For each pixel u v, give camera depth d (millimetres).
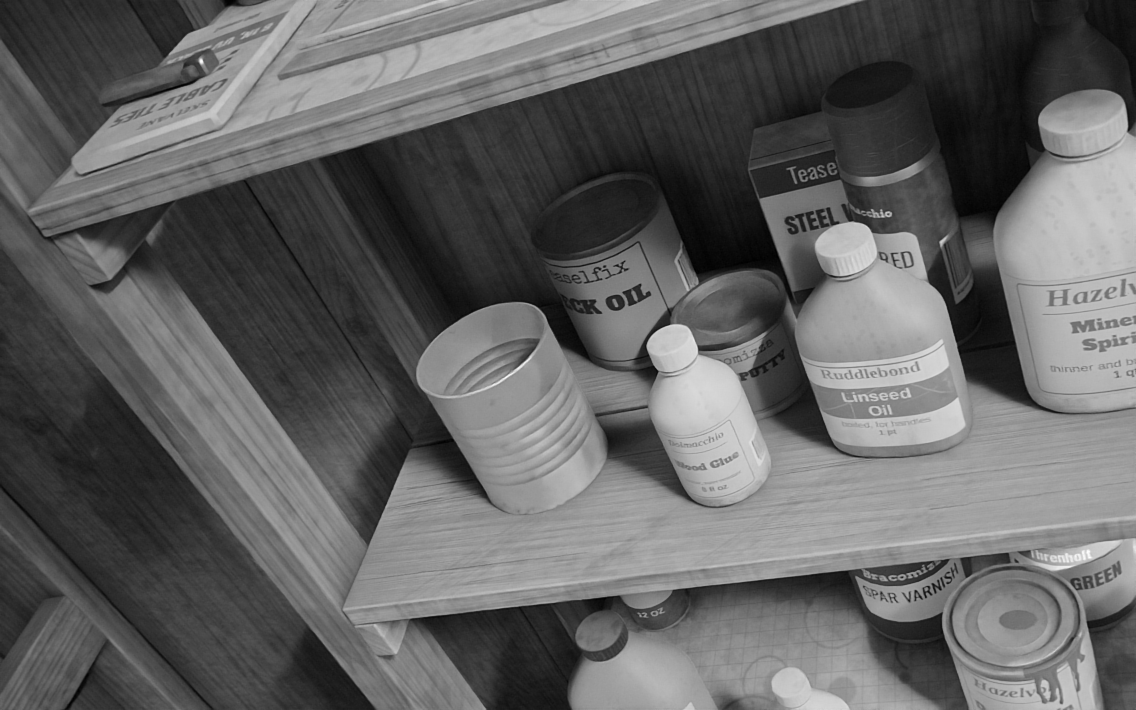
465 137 983
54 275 692
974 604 972
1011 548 696
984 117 889
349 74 624
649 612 1216
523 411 810
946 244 778
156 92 697
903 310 696
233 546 1414
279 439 832
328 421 1240
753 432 774
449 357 877
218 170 615
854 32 864
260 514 805
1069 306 680
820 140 853
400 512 923
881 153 734
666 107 931
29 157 671
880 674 1096
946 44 858
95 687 1606
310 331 1160
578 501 853
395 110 572
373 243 994
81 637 1489
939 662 1082
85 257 678
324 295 1126
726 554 758
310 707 1624
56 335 1230
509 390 797
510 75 549
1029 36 843
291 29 722
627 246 884
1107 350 694
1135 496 673
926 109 736
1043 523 682
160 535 1427
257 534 820
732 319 829
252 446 804
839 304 706
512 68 546
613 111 942
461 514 892
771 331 810
